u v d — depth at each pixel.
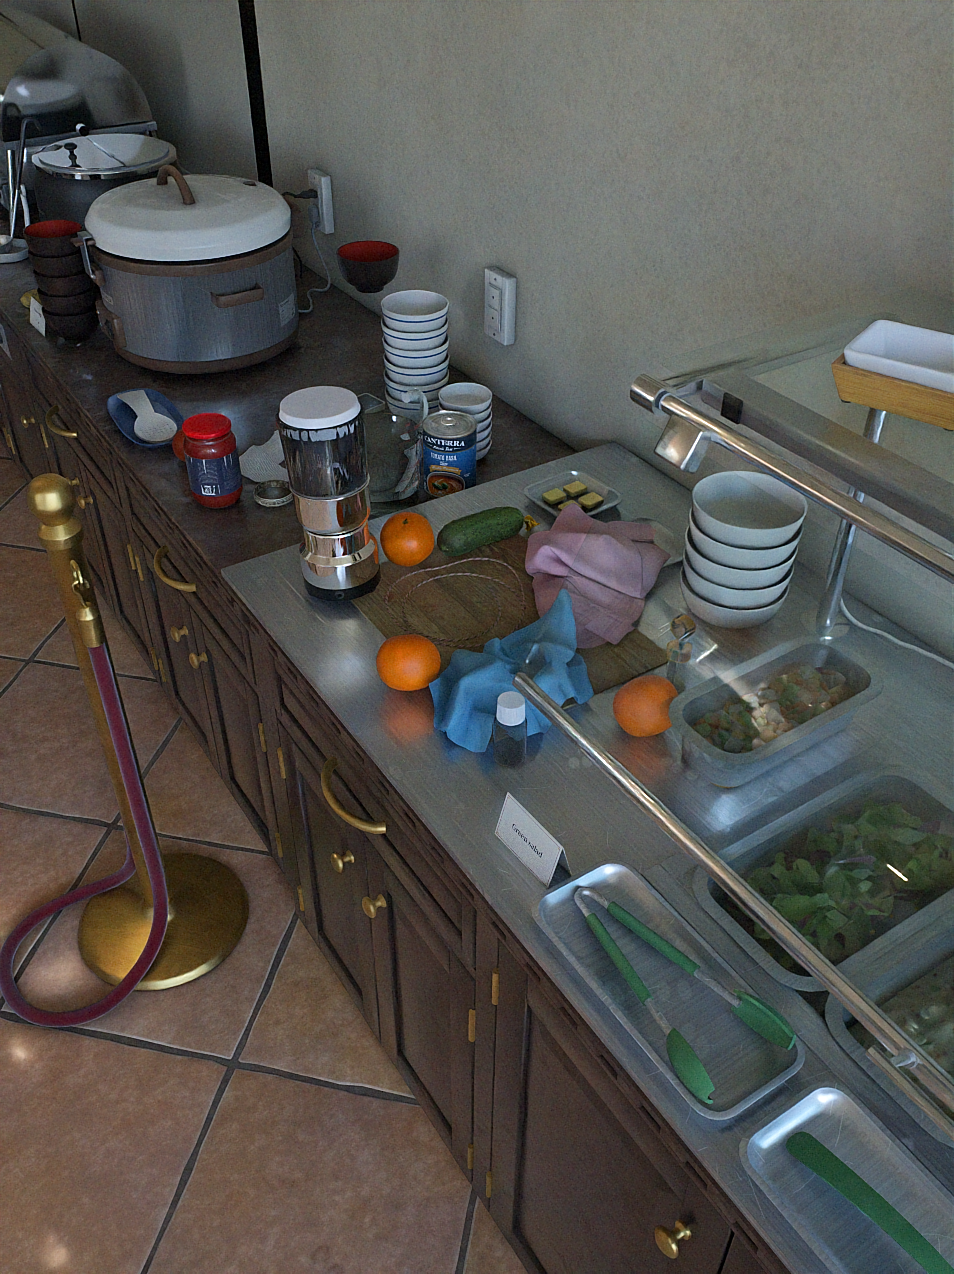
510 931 1.071
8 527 3.175
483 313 2.034
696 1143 0.896
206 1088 1.843
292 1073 1.868
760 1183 0.855
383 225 2.237
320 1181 1.724
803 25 1.259
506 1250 1.648
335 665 1.364
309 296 2.440
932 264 1.224
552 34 1.619
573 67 1.605
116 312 2.081
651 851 1.136
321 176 2.353
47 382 2.404
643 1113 1.025
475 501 1.670
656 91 1.484
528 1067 1.275
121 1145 1.766
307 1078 1.861
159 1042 1.908
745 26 1.327
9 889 2.162
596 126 1.607
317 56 2.230
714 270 1.506
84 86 2.612
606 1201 1.194
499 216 1.887
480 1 1.734
